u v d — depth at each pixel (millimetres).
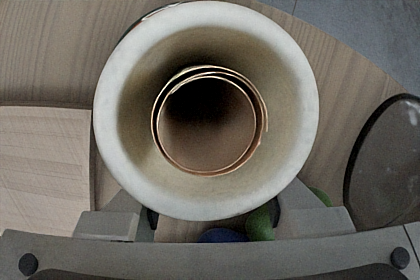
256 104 61
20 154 172
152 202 73
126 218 69
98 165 210
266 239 222
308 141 71
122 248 51
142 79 73
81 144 180
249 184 82
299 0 841
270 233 217
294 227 67
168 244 53
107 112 59
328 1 843
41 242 51
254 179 82
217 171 66
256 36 56
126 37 52
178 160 65
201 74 54
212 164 68
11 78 153
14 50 141
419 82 1084
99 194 223
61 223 212
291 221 69
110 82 55
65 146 178
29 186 188
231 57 83
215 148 77
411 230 50
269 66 71
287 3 848
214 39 70
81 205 206
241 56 78
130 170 69
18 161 175
